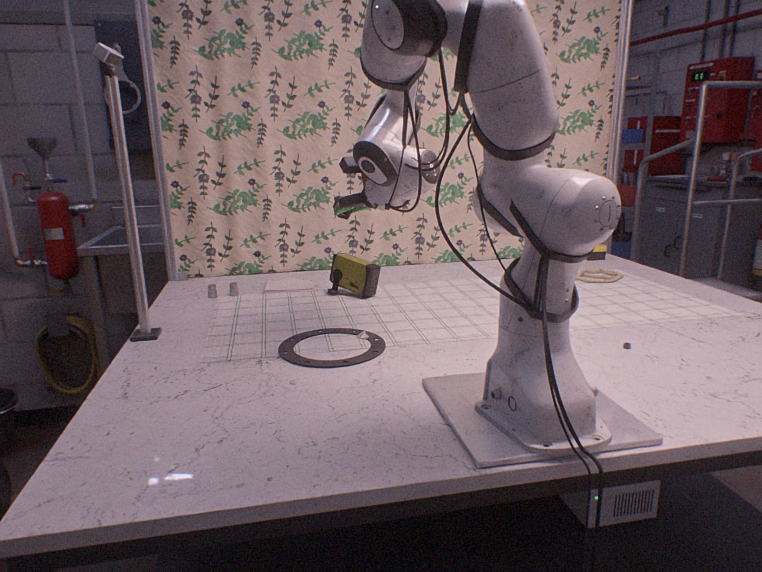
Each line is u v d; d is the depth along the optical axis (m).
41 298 2.421
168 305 1.571
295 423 0.900
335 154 1.891
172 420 0.917
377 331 1.323
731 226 4.121
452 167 1.984
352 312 1.468
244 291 1.706
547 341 0.687
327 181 1.903
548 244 0.775
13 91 2.204
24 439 2.421
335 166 1.901
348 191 1.937
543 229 0.770
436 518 1.524
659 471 0.830
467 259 2.088
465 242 2.071
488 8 0.689
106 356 2.014
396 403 0.962
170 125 1.767
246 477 0.757
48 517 0.682
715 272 4.196
